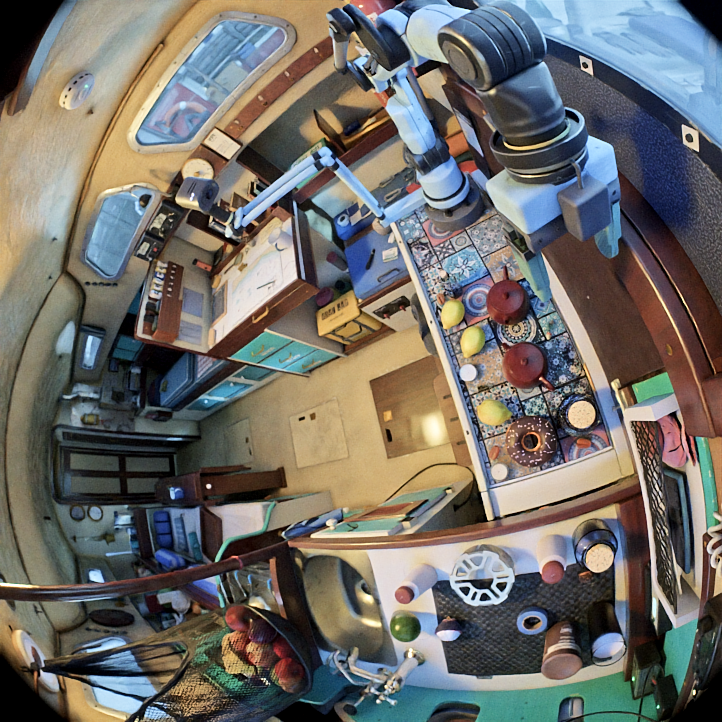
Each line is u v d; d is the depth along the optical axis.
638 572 0.254
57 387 1.393
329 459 1.794
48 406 1.242
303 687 0.341
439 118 1.130
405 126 0.407
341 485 1.703
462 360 0.610
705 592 0.081
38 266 0.605
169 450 3.172
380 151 1.179
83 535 1.345
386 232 1.236
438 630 0.412
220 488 1.530
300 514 1.465
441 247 0.693
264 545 1.182
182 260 1.406
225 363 1.833
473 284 0.627
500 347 0.569
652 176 0.145
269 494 2.055
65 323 1.062
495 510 0.500
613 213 0.163
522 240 0.197
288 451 2.019
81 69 0.180
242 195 1.322
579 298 0.423
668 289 0.162
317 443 1.876
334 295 1.694
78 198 0.646
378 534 0.656
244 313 1.239
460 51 0.086
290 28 0.470
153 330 1.102
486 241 0.626
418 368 1.580
